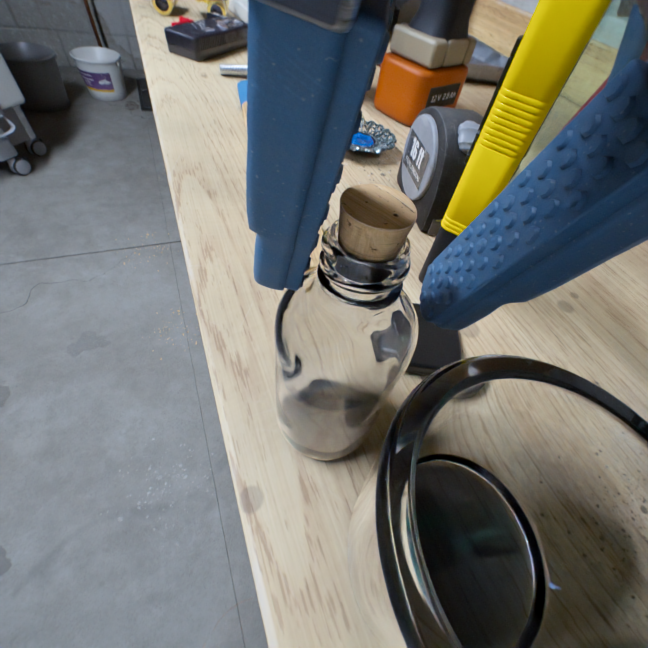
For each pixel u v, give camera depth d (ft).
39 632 2.267
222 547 2.710
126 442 3.070
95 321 3.782
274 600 0.338
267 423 0.447
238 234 0.670
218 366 0.486
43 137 5.816
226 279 0.591
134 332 3.775
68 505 2.717
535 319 0.657
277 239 0.191
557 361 0.598
